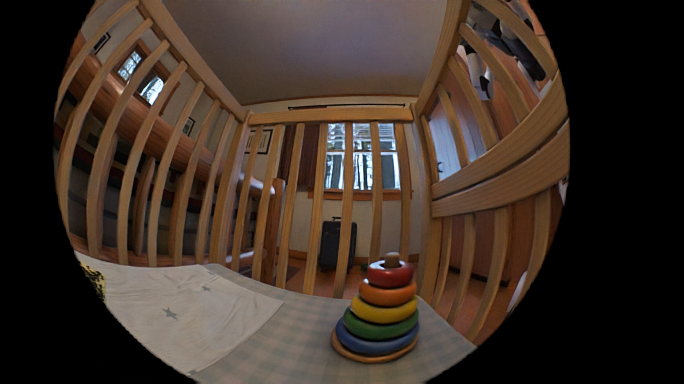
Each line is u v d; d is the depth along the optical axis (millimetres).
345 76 2215
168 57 1648
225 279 219
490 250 361
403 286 103
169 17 166
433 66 245
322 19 1441
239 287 206
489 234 428
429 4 917
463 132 879
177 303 82
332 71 2161
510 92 67
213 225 366
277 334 99
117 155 195
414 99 2245
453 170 1021
